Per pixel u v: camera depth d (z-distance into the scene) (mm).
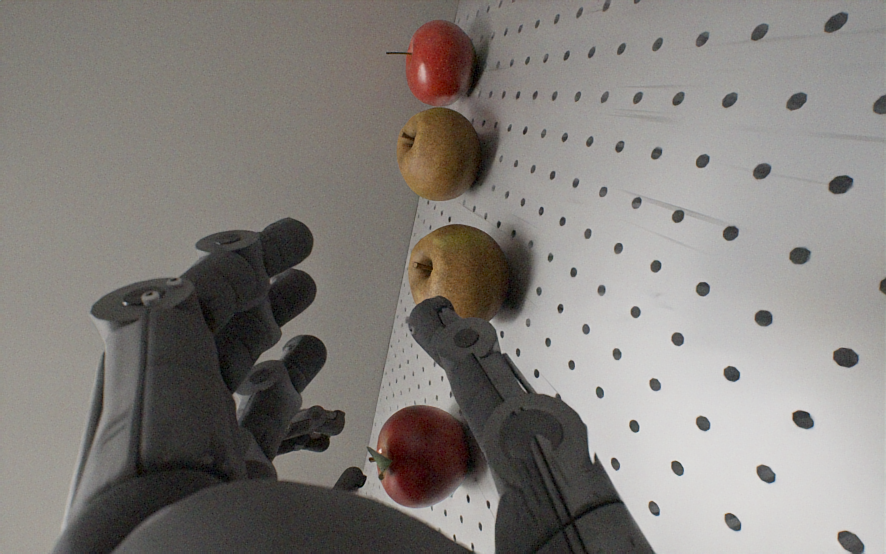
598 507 69
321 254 501
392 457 307
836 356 128
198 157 412
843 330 125
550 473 74
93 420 58
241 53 390
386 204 504
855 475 120
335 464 655
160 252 436
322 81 424
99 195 396
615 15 223
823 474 127
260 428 107
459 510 351
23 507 499
